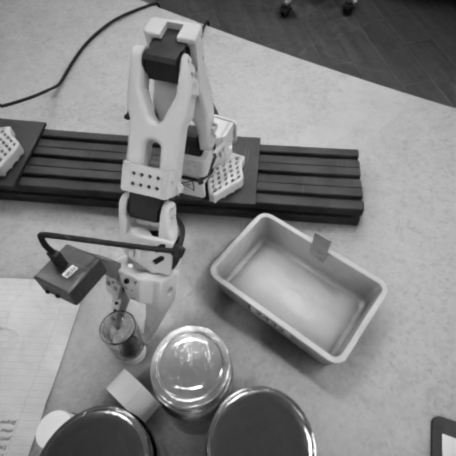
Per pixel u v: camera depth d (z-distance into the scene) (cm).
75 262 37.7
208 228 61.3
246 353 50.8
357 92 78.3
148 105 38.7
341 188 60.2
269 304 53.9
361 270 51.2
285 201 58.9
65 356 51.0
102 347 51.5
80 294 37.1
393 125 73.2
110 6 95.5
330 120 74.2
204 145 47.3
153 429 46.4
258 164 62.3
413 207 63.1
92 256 38.0
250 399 34.5
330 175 62.0
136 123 38.6
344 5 236.4
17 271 57.7
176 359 37.4
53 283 36.4
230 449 32.6
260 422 33.6
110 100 77.8
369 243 59.6
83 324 53.2
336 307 53.6
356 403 47.6
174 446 45.4
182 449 45.3
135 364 49.8
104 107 76.7
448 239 59.8
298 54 220.3
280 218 61.5
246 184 60.0
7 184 60.3
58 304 54.6
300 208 59.0
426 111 75.0
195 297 55.0
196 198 58.6
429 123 73.2
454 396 48.2
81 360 50.7
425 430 46.3
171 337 38.5
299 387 48.6
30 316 53.8
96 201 62.5
